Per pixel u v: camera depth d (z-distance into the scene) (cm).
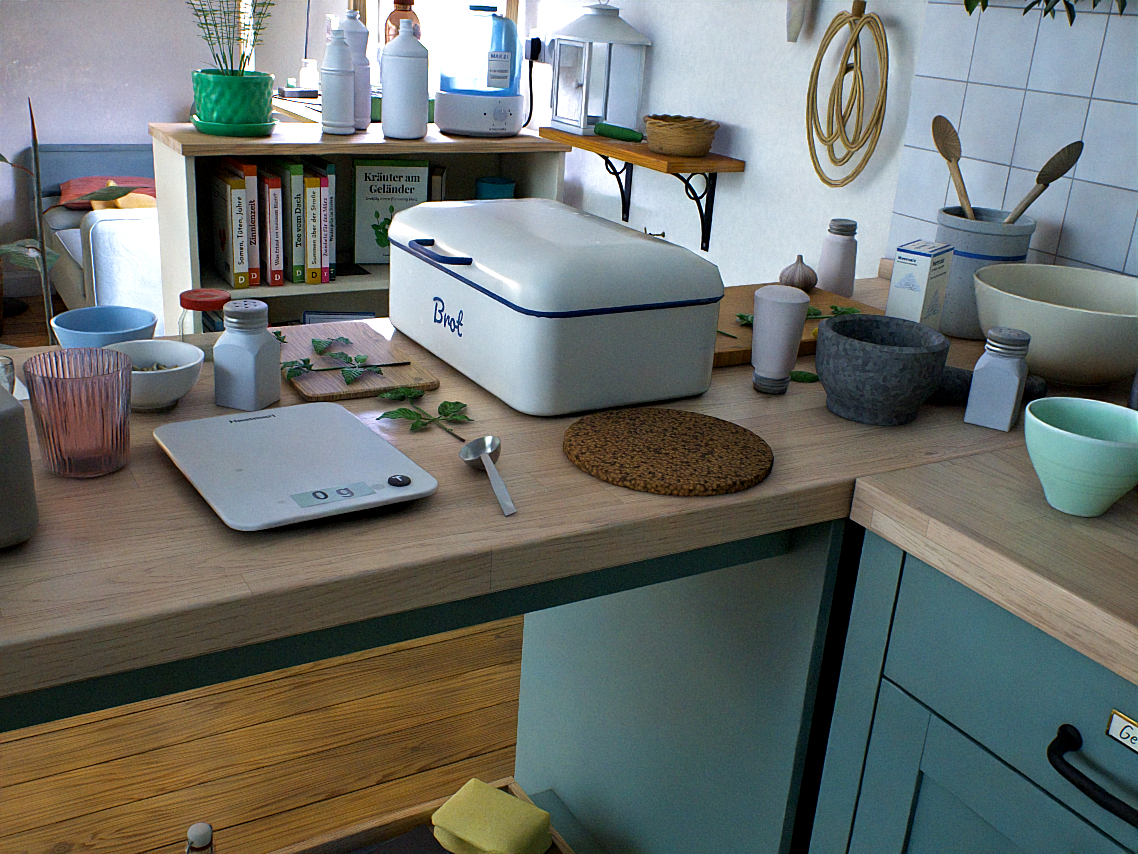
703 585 125.2
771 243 202.4
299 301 258.6
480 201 133.7
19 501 78.1
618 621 142.0
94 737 204.2
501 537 86.8
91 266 331.5
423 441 103.7
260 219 228.2
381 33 342.3
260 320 106.0
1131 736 83.8
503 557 86.0
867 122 179.3
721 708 125.2
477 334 115.7
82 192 405.0
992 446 112.0
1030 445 97.3
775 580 114.3
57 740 202.7
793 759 115.5
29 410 104.5
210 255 245.2
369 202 244.8
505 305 109.8
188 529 84.7
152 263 337.8
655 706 137.0
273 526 83.0
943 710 99.7
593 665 149.0
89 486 90.4
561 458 102.1
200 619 75.4
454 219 123.5
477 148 236.5
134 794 190.9
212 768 198.4
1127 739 84.1
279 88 320.4
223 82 215.7
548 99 262.8
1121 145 142.3
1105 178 144.7
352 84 230.0
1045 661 89.7
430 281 123.7
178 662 83.4
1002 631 93.0
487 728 214.1
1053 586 85.6
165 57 456.3
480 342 115.4
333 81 227.6
